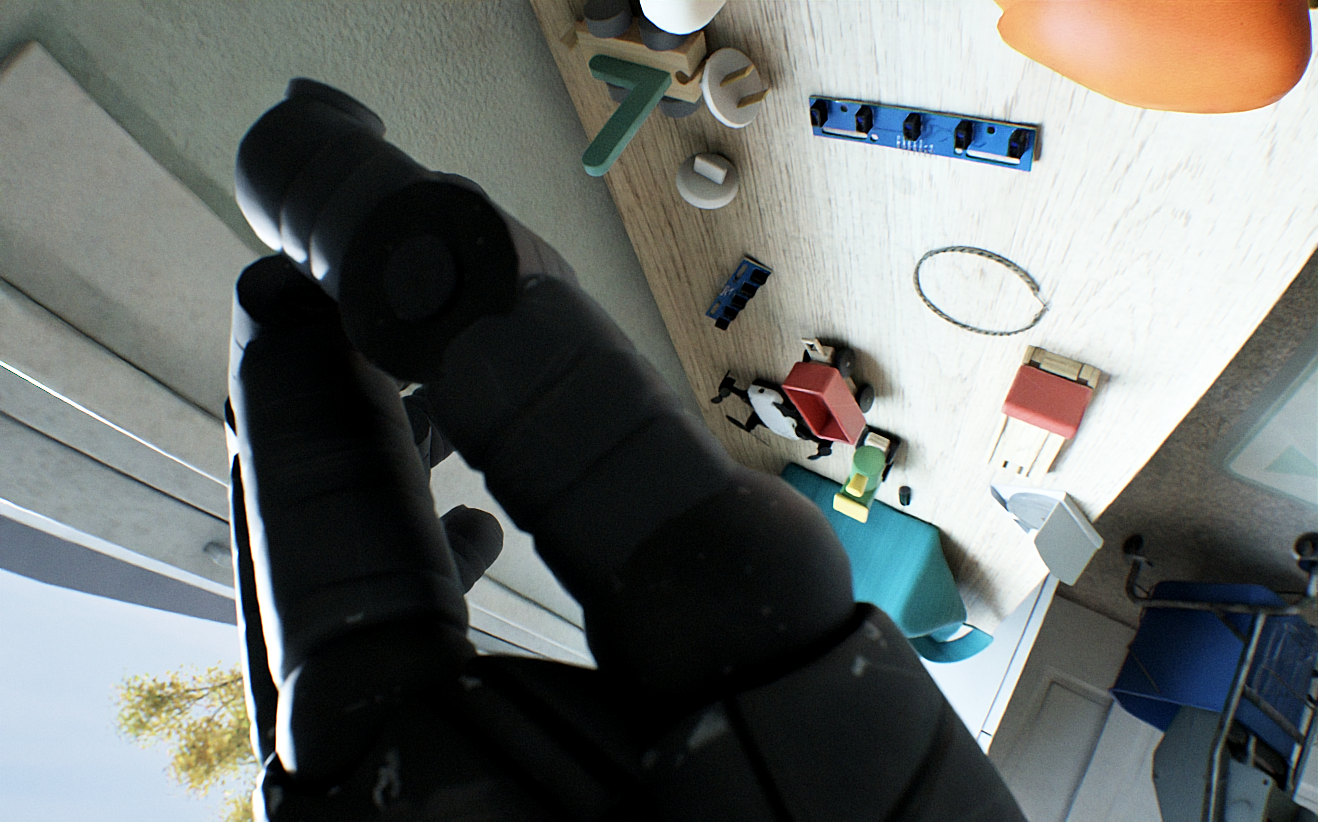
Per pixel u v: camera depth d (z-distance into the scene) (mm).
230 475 74
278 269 65
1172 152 245
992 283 362
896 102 298
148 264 261
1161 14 145
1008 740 2211
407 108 348
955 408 488
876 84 296
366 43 315
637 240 525
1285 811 1231
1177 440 1353
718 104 313
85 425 349
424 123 360
